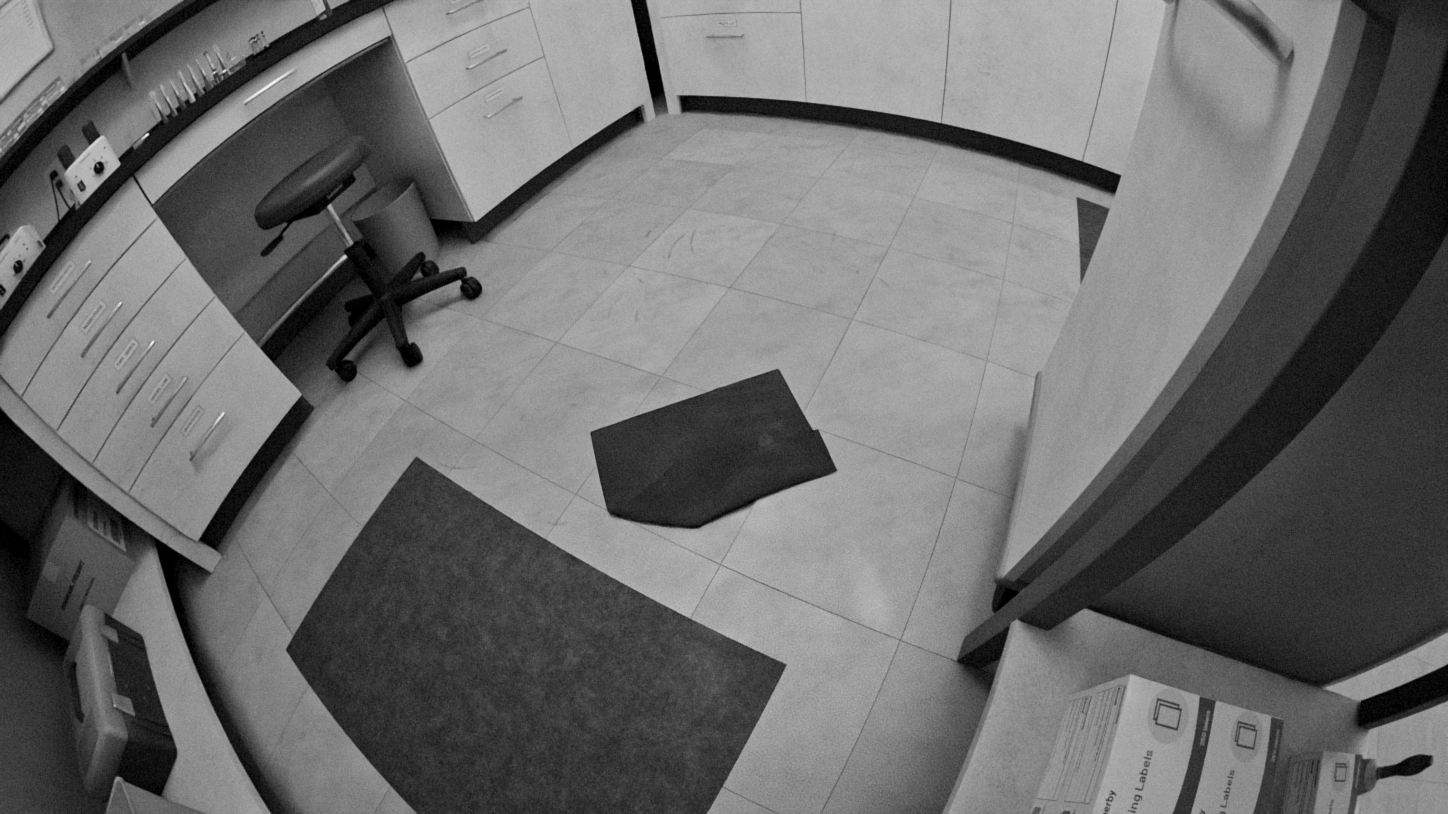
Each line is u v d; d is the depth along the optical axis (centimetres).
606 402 103.1
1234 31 15.9
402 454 102.3
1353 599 26.4
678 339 111.1
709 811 59.0
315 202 85.7
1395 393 14.6
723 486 88.5
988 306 107.6
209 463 83.6
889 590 74.9
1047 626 44.5
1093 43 98.2
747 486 86.6
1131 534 28.3
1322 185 12.4
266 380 94.9
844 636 71.8
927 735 61.6
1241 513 31.4
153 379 64.7
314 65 72.8
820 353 104.1
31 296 28.9
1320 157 11.3
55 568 43.1
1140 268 37.7
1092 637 43.8
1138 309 36.8
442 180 130.3
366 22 78.0
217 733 47.0
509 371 112.5
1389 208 6.4
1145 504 26.9
